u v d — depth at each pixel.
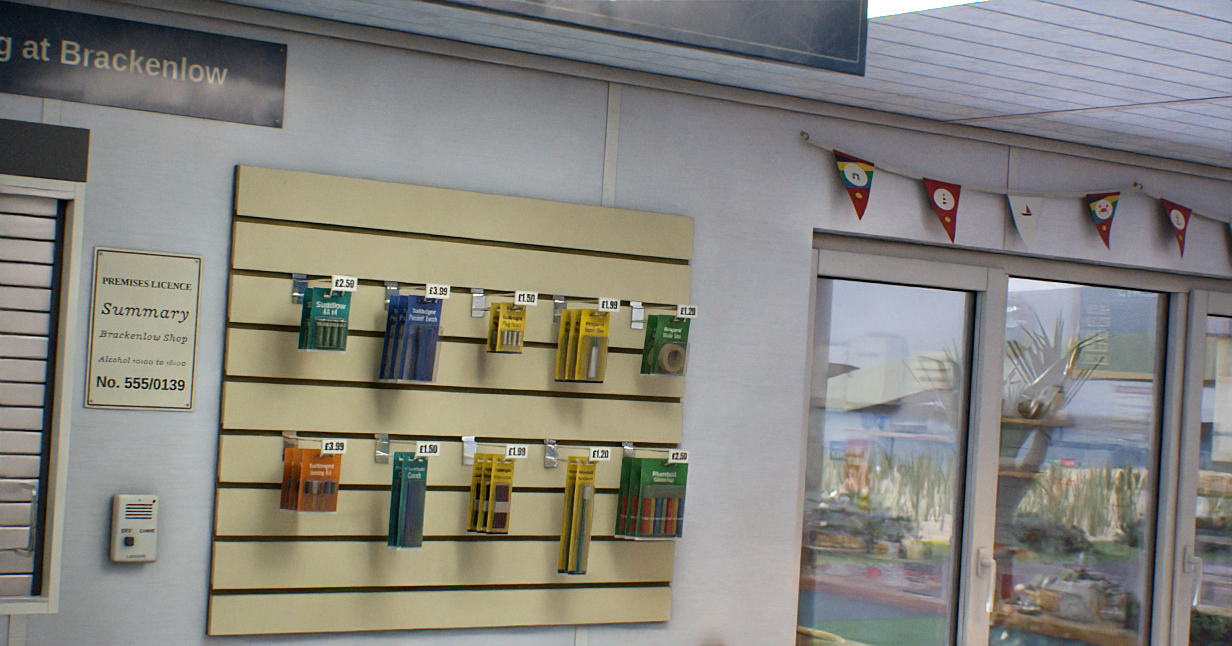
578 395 4.301
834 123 4.716
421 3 3.695
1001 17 3.485
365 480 3.993
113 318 3.701
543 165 4.247
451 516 4.109
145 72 3.728
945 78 4.220
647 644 4.431
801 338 4.671
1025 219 5.049
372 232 4.005
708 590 4.527
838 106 4.706
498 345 4.015
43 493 3.421
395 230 4.021
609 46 4.065
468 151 4.139
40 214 3.411
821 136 4.694
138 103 3.721
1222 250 5.547
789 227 4.643
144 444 3.745
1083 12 3.393
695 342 4.491
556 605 4.264
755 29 2.007
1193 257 5.477
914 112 4.783
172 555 3.782
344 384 3.976
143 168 3.733
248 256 3.837
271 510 3.876
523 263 4.198
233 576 3.832
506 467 4.028
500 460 4.006
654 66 4.299
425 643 4.104
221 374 3.832
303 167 3.923
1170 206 5.381
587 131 4.310
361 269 3.978
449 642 4.137
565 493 4.158
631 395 4.382
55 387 3.429
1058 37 3.648
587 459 4.114
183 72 3.771
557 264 4.247
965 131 4.948
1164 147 5.165
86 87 3.663
